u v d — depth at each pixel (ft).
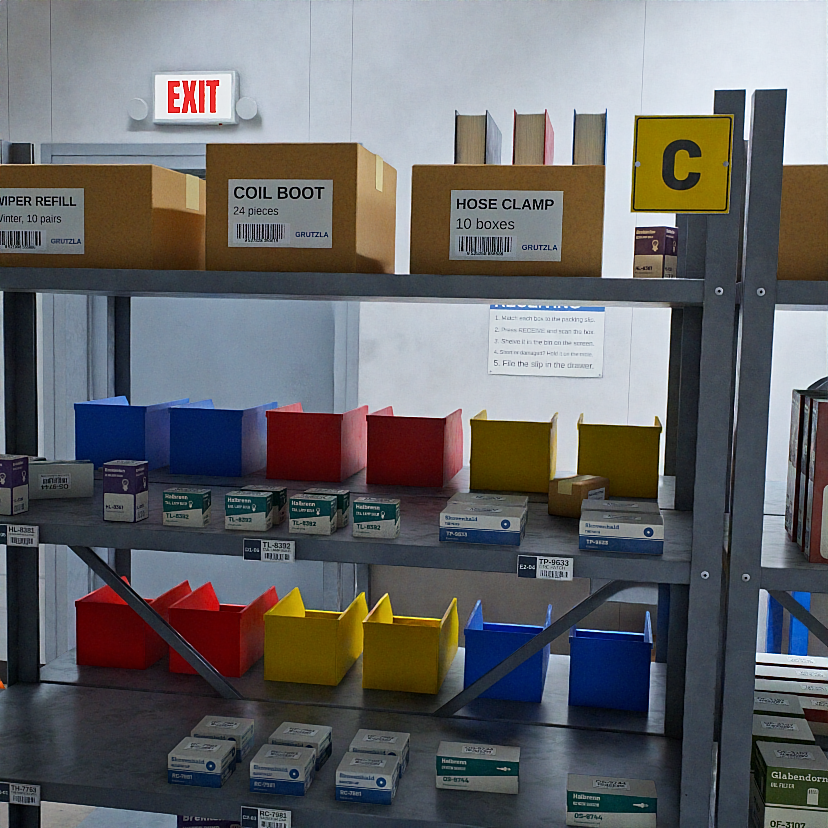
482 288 4.750
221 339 14.952
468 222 4.947
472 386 13.715
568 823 4.999
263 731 6.027
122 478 5.235
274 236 5.115
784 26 12.704
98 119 14.251
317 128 13.761
